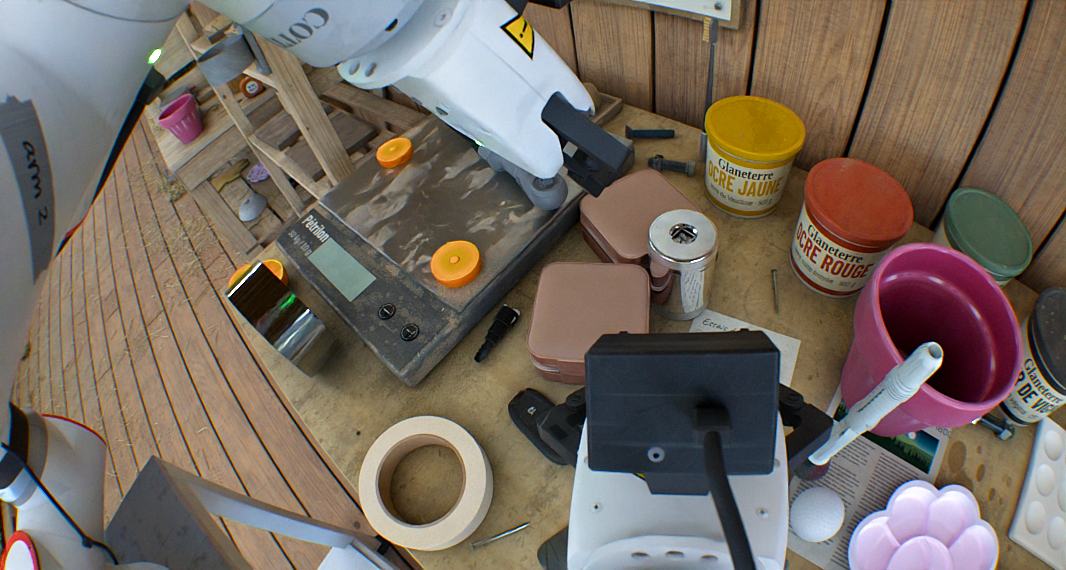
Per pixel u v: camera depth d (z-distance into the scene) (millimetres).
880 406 206
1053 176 278
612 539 156
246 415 1414
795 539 286
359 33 132
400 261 473
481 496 332
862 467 305
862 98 435
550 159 214
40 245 72
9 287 57
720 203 494
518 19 162
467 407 408
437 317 427
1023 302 344
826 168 385
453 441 364
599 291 402
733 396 139
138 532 411
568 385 406
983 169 350
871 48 374
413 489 365
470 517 322
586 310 392
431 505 355
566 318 391
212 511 558
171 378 1551
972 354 268
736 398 139
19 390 1660
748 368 138
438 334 417
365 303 452
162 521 422
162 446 1352
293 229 550
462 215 501
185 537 408
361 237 511
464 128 205
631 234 437
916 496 271
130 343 1722
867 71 395
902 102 385
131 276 2049
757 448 137
